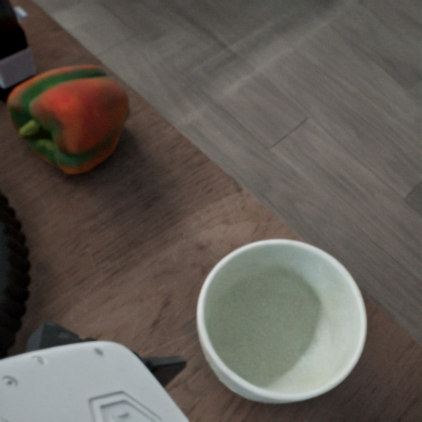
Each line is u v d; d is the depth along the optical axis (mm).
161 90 1406
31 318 381
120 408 206
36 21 487
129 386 221
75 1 1446
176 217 446
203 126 1396
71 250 409
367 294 1327
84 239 416
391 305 1334
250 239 457
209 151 1369
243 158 1390
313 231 1359
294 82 1549
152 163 460
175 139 477
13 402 166
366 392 429
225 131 1409
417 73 1714
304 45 1622
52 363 196
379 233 1414
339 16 1721
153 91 1397
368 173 1487
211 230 450
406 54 1736
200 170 471
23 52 412
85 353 217
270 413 401
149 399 224
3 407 162
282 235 467
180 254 433
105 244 419
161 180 456
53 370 193
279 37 1607
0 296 354
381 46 1718
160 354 396
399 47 1741
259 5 1639
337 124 1529
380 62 1686
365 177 1478
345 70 1628
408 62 1723
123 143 460
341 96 1579
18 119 398
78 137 383
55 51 479
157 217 441
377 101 1612
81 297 397
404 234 1435
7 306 360
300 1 1698
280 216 1349
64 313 389
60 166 407
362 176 1477
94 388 202
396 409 430
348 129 1533
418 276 1392
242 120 1440
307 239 1344
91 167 417
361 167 1489
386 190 1480
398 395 436
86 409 188
